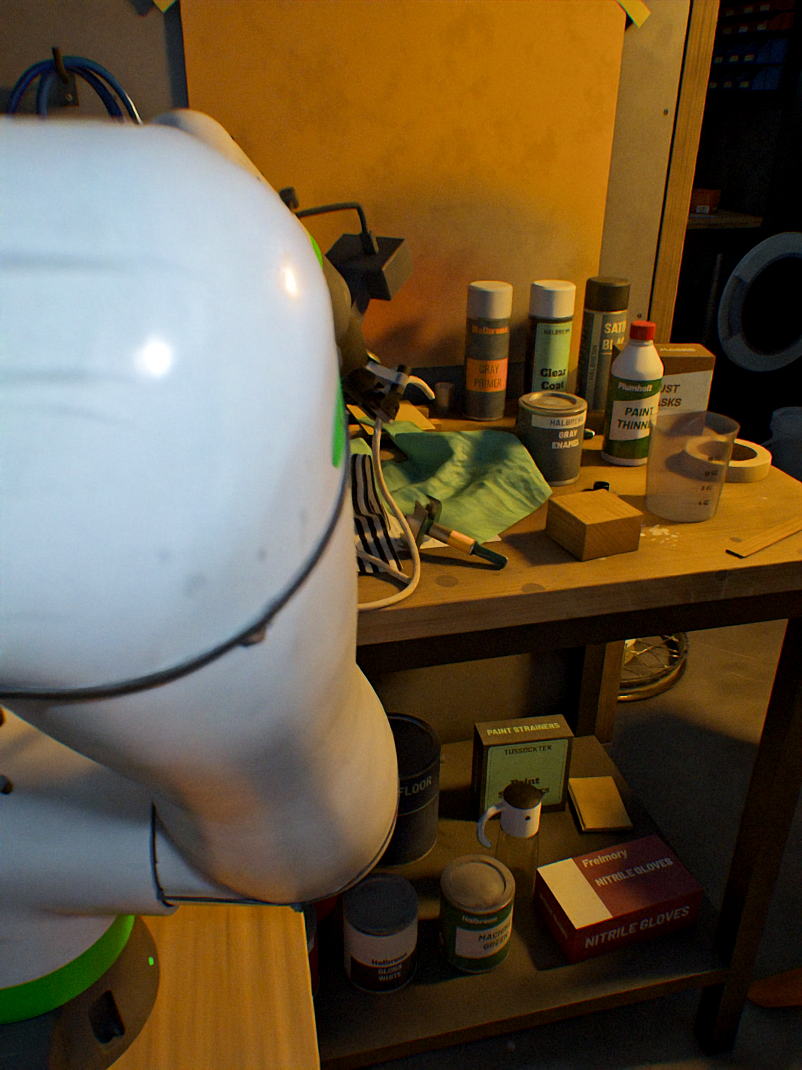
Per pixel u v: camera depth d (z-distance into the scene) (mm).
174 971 645
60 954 534
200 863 418
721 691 2268
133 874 481
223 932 675
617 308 1343
